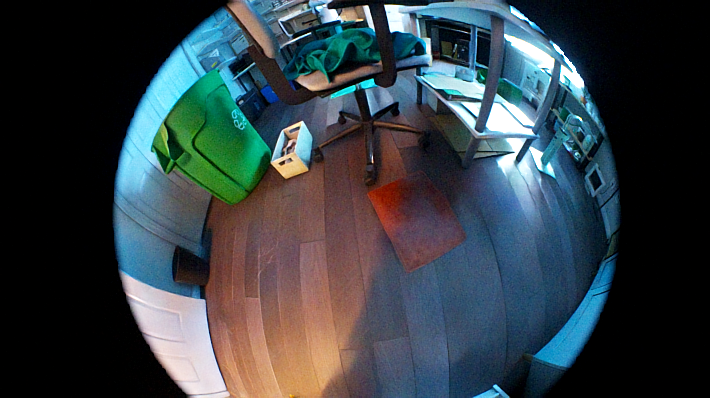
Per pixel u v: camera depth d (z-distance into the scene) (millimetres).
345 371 392
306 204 712
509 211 503
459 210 559
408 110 871
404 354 393
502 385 181
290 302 541
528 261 400
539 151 565
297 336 476
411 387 320
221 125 481
